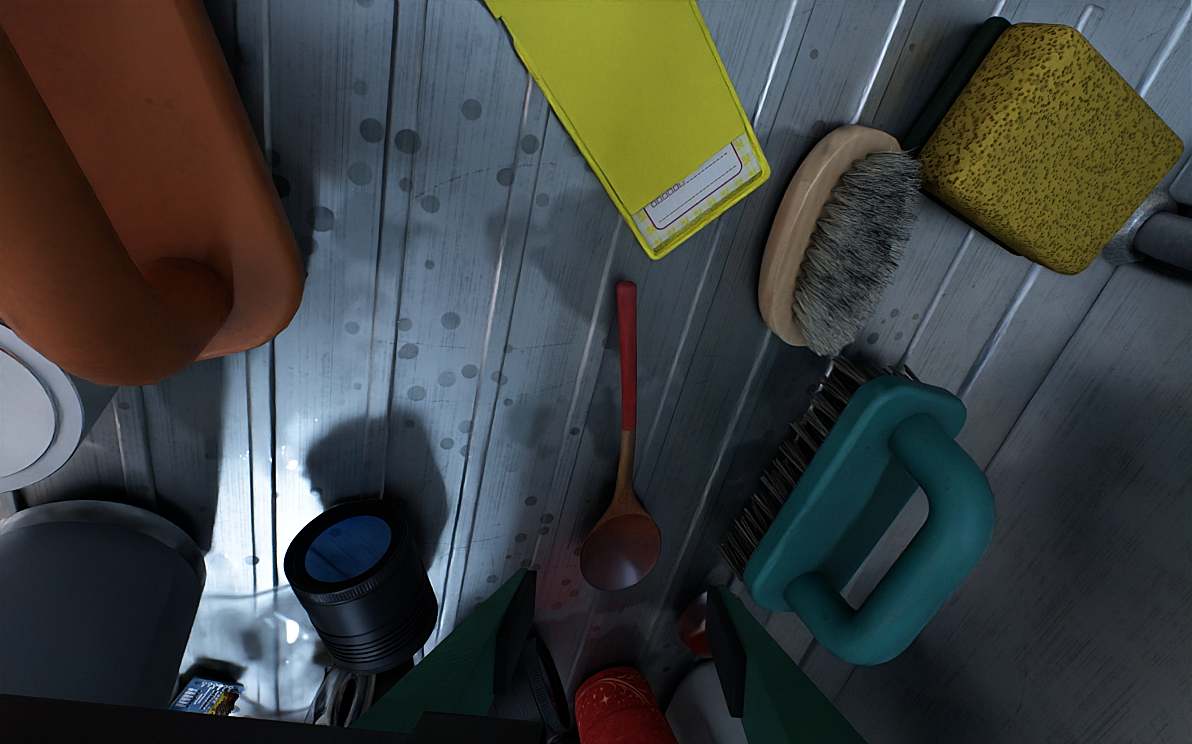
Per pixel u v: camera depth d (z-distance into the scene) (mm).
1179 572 303
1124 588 324
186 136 160
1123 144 245
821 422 321
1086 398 347
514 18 200
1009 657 378
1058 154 239
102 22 144
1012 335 344
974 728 396
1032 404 375
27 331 122
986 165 233
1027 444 376
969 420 372
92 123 154
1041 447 368
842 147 240
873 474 307
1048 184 246
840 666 486
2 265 113
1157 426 315
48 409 184
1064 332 354
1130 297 330
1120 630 325
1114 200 259
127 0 144
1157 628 310
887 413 287
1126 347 330
